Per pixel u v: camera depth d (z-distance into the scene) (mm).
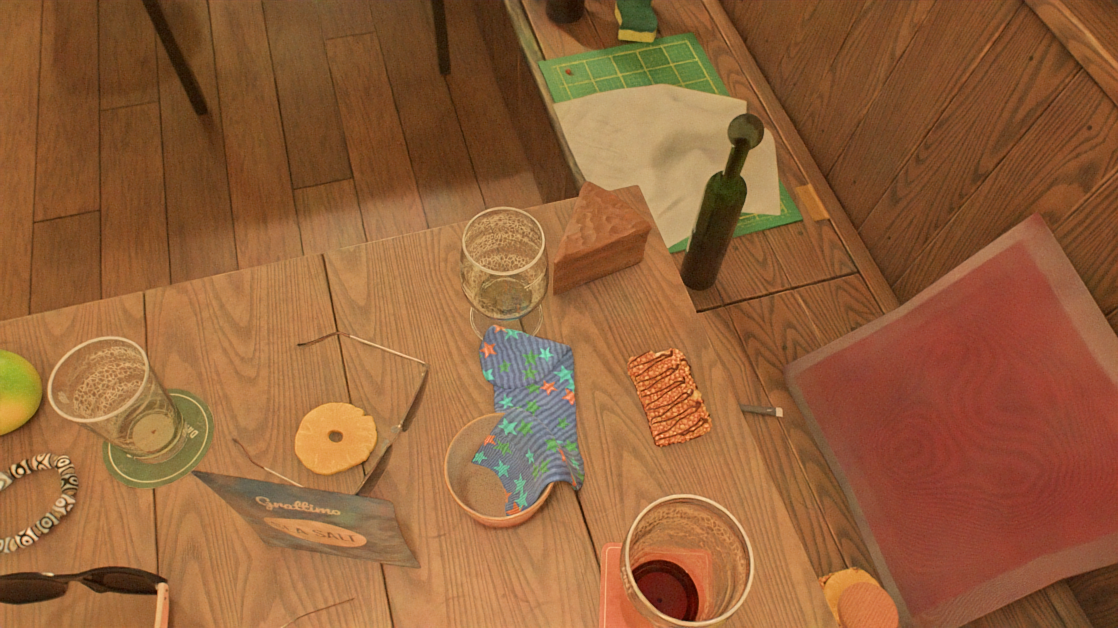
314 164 1848
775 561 679
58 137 1852
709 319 1153
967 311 923
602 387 756
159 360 748
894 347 973
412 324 781
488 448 683
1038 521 835
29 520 666
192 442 707
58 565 649
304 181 1820
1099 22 836
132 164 1822
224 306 781
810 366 1056
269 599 643
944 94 1040
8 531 661
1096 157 856
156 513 675
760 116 1369
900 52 1103
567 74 1395
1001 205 984
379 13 2126
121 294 1644
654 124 1313
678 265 1200
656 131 1283
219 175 1817
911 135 1109
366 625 637
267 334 768
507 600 652
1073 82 866
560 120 1336
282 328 772
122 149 1843
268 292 792
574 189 1423
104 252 1695
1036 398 857
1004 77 949
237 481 516
